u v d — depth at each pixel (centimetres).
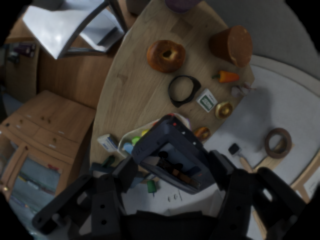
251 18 13.6
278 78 20.8
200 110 36.7
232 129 40.6
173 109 33.9
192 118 38.3
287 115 16.8
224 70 25.6
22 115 32.0
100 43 58.5
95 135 33.8
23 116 32.8
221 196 31.0
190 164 9.5
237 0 10.2
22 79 37.7
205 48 22.9
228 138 41.1
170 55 22.7
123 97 27.8
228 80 25.6
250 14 12.2
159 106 32.2
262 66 27.9
